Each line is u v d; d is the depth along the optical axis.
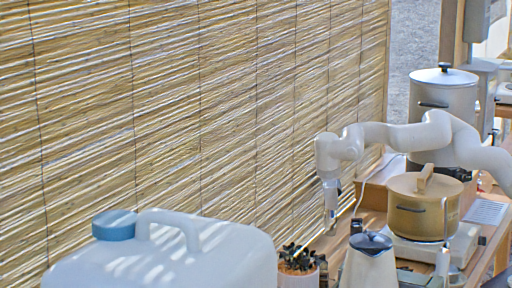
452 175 2.913
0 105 1.374
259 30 2.191
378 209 3.010
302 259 2.323
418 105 2.912
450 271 2.497
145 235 1.241
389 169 3.129
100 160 1.643
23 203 1.456
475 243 2.648
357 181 3.011
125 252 1.204
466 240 2.617
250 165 2.261
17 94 1.406
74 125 1.559
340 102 2.816
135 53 1.702
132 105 1.713
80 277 1.154
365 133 2.624
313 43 2.533
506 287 2.689
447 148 2.903
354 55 2.874
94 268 1.160
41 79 1.454
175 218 1.203
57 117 1.508
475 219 2.937
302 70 2.482
